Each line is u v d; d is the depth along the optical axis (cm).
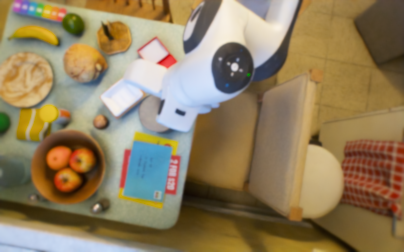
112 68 89.8
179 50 90.6
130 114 88.6
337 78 167.4
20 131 85.8
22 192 85.9
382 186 88.6
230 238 101.3
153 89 51.2
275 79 166.8
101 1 122.3
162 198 85.6
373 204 89.5
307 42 169.1
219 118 115.7
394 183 83.2
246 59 36.8
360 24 165.1
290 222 141.7
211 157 114.3
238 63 35.9
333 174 103.8
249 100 116.6
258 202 160.4
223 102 115.8
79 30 86.1
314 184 102.4
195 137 115.8
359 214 105.7
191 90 39.7
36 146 87.2
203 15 39.0
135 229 92.6
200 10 39.4
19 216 84.9
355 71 168.0
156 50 88.5
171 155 87.3
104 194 86.3
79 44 81.5
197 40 38.9
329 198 103.0
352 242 106.8
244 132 115.1
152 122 75.9
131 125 88.3
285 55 44.0
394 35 146.1
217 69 34.7
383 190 85.9
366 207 98.9
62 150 80.0
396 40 146.3
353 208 110.2
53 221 85.9
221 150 114.9
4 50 89.8
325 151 106.1
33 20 90.8
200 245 88.7
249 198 160.5
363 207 100.4
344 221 114.7
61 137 82.5
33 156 79.4
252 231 115.7
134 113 88.6
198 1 112.4
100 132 87.9
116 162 87.2
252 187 98.6
